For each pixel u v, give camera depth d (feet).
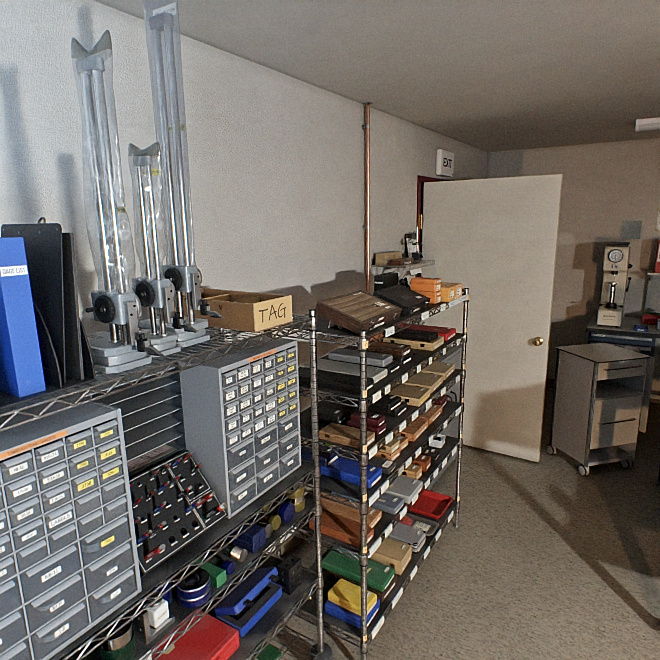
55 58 4.813
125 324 3.600
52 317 3.223
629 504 10.595
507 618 7.643
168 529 4.288
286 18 5.601
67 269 3.246
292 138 8.059
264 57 6.923
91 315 5.403
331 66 7.381
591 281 16.548
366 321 5.842
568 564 8.804
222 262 7.003
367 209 10.190
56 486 3.219
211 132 6.587
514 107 10.365
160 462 5.042
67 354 3.385
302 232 8.558
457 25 5.891
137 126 5.644
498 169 17.419
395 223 11.675
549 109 10.619
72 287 3.245
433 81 8.287
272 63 7.193
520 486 11.376
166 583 4.018
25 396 3.038
